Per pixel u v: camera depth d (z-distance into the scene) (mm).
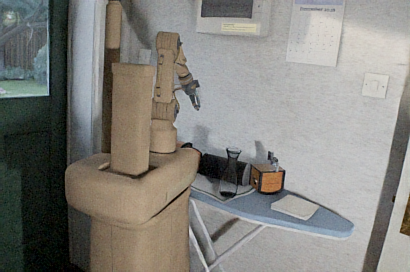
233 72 1587
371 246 1319
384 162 1254
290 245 1531
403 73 1176
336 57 1301
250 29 1408
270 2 1412
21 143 1811
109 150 1156
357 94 1280
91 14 1751
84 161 1058
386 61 1204
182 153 1242
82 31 1813
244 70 1552
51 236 2071
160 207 1056
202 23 1545
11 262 1873
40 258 2028
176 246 1204
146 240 1018
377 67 1225
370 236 1317
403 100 1188
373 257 1319
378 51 1215
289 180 1493
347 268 1387
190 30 1699
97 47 1785
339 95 1320
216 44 1621
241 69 1560
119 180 966
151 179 993
